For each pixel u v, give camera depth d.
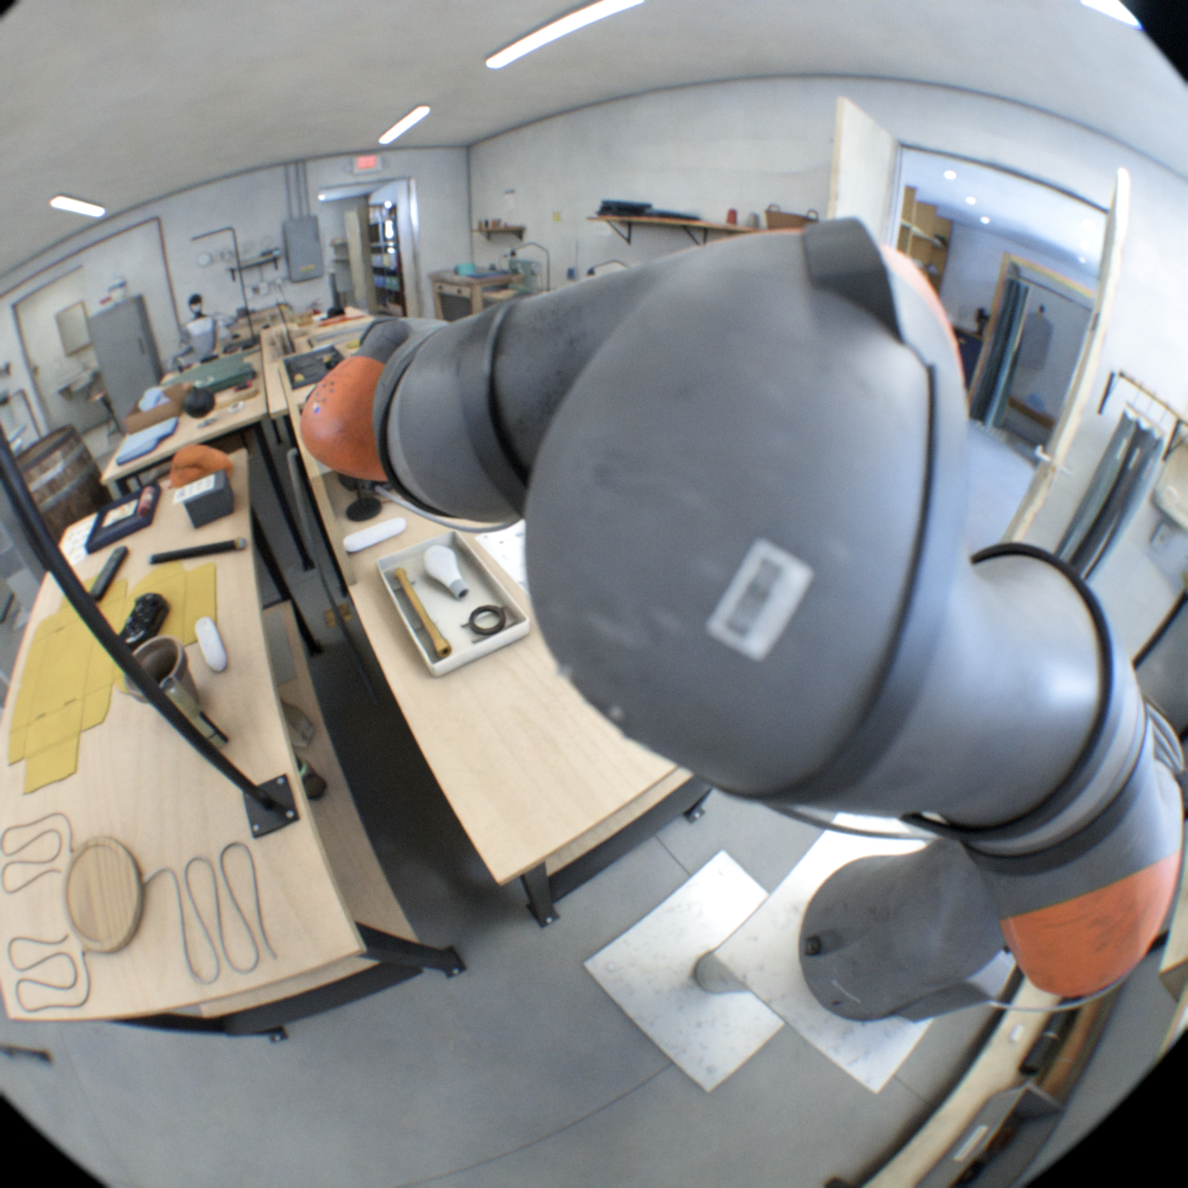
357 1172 0.341
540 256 3.848
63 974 0.174
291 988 0.601
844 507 0.086
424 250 4.517
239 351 2.628
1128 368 0.817
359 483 0.870
